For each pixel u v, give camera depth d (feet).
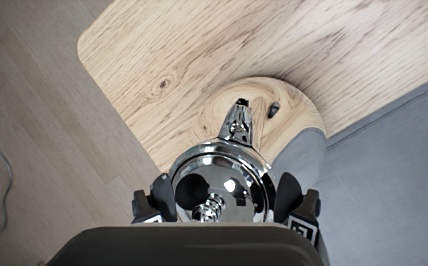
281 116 1.102
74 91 4.516
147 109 1.625
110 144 4.567
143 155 4.473
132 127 1.670
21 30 4.505
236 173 0.844
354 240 1.507
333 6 1.310
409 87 1.308
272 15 1.376
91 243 0.223
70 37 4.339
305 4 1.334
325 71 1.374
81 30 4.274
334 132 1.422
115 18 1.557
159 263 0.198
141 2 1.506
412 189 1.391
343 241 1.523
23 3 4.400
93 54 1.630
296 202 0.784
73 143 4.722
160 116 1.615
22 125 4.881
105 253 0.210
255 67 1.443
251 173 0.857
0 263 5.703
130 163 4.555
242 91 1.182
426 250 1.435
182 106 1.574
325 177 1.473
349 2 1.292
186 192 0.879
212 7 1.431
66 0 4.230
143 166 4.513
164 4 1.481
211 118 1.121
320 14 1.329
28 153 4.976
